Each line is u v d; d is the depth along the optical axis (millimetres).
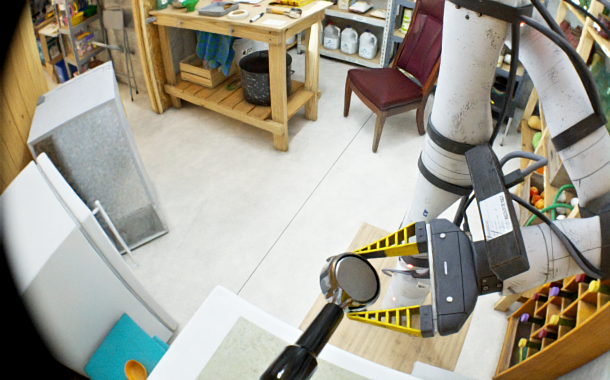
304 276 1512
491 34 314
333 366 485
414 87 2137
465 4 315
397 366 655
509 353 1161
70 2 2134
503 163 311
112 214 1260
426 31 2085
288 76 1996
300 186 1943
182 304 1295
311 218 1778
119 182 1218
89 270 671
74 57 2247
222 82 2291
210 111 2425
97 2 2101
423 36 2108
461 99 378
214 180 1907
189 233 1603
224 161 2036
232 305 550
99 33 2451
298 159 2112
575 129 291
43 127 852
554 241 293
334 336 706
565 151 310
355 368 486
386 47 2848
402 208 1885
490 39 318
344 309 315
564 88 308
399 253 388
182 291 1346
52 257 529
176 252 1502
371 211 1851
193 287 1375
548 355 853
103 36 2356
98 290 710
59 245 555
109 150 1110
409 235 405
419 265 550
